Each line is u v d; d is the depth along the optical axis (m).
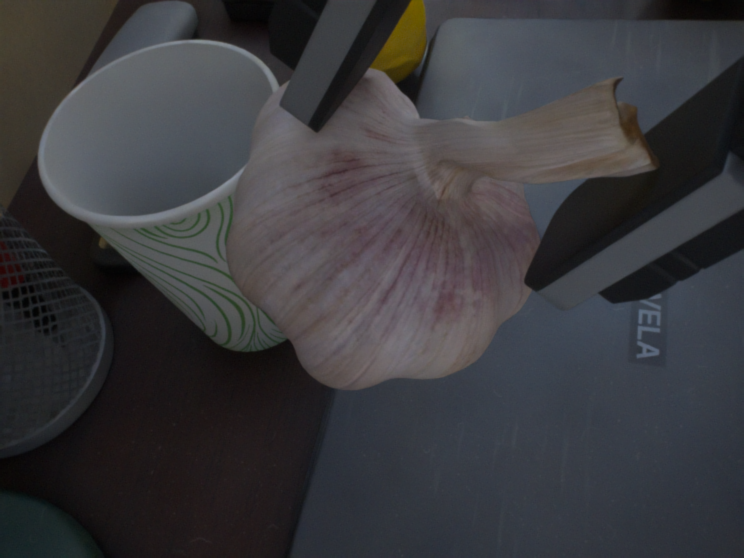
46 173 0.230
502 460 0.244
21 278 0.279
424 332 0.113
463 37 0.362
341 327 0.110
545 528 0.230
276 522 0.269
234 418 0.294
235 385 0.303
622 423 0.244
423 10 0.355
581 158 0.093
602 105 0.090
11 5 0.495
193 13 0.386
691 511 0.226
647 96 0.321
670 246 0.092
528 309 0.273
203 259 0.239
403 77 0.372
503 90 0.338
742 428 0.237
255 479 0.279
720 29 0.336
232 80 0.262
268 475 0.279
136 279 0.342
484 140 0.101
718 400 0.243
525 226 0.122
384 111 0.116
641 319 0.263
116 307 0.335
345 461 0.252
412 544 0.234
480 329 0.116
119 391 0.310
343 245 0.107
